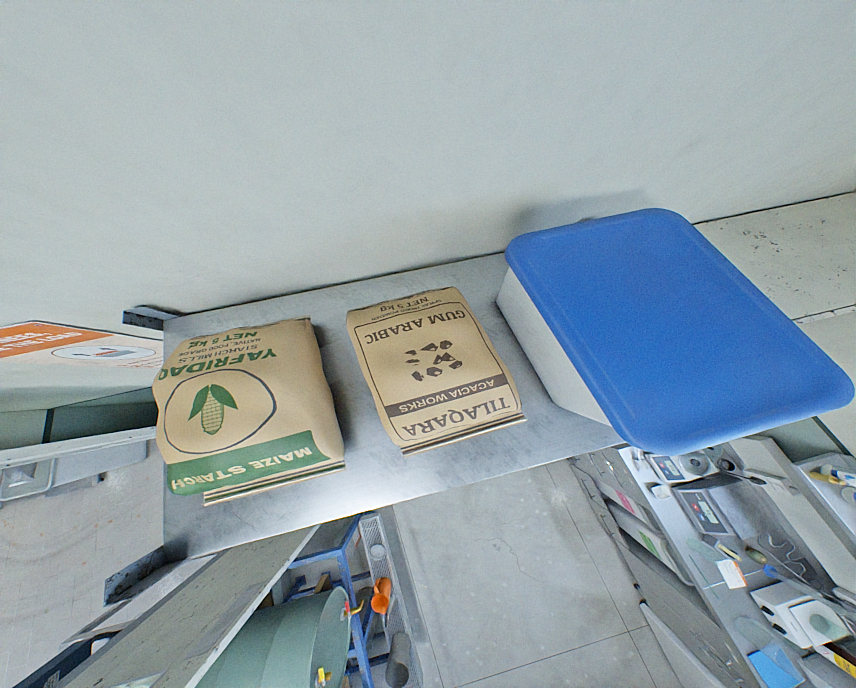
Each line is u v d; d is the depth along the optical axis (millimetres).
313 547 1856
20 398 778
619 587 1755
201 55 163
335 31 166
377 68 190
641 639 1658
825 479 855
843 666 922
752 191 533
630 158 349
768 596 1048
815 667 974
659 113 287
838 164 503
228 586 1111
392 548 1848
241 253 358
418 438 336
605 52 214
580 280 285
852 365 823
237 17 151
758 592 1072
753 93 290
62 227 258
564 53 208
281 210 300
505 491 1972
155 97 178
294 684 858
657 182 421
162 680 740
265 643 961
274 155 235
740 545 1148
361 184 289
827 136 403
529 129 269
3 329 398
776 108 320
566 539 1857
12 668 1641
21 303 356
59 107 172
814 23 230
